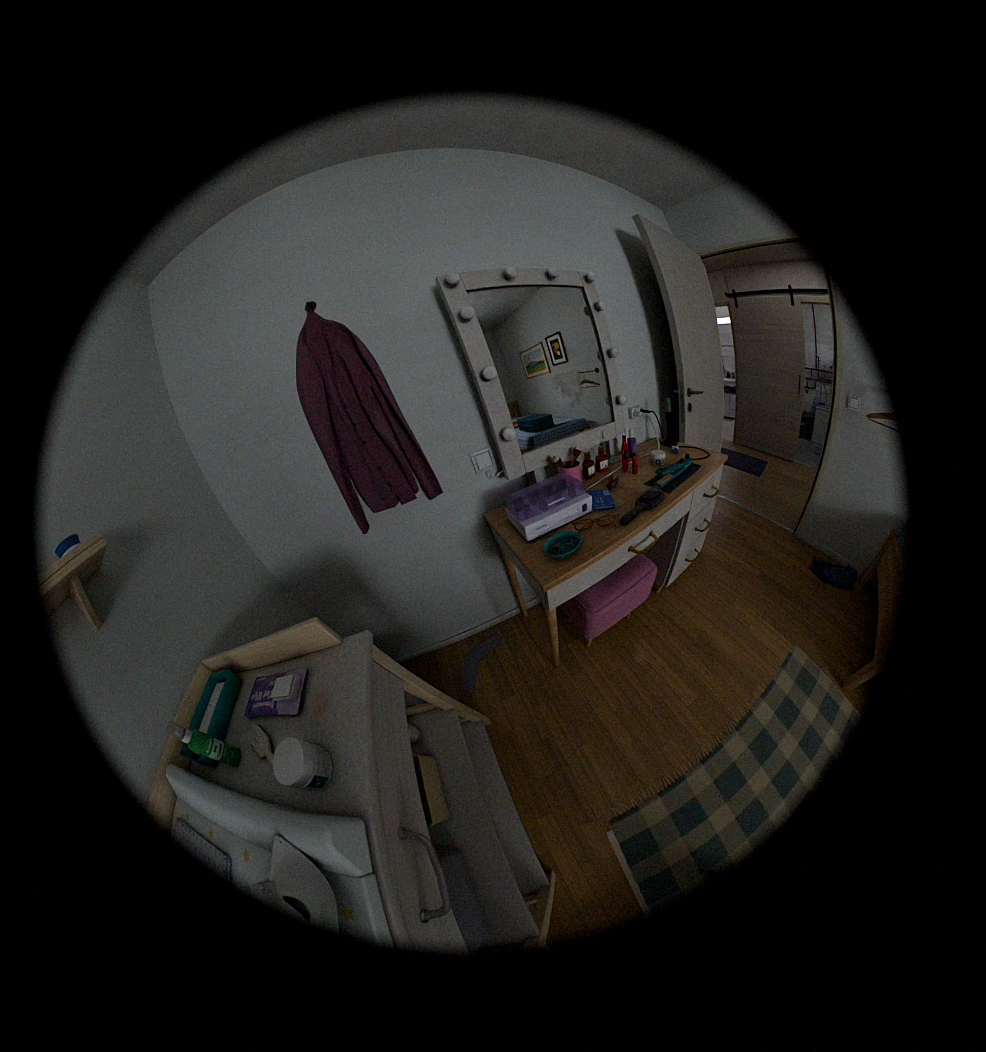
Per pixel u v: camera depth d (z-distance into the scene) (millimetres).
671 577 849
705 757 256
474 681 976
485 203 296
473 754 575
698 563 963
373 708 258
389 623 1031
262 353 404
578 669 851
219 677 260
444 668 1090
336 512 727
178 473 355
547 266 487
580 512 634
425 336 555
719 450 1078
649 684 637
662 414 944
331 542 768
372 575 883
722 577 802
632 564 748
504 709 808
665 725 460
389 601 968
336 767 144
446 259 424
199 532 421
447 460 767
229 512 573
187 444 397
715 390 794
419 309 504
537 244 428
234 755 116
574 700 735
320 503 695
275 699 217
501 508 864
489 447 778
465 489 834
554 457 742
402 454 659
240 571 564
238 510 587
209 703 193
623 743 490
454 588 1037
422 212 291
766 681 289
